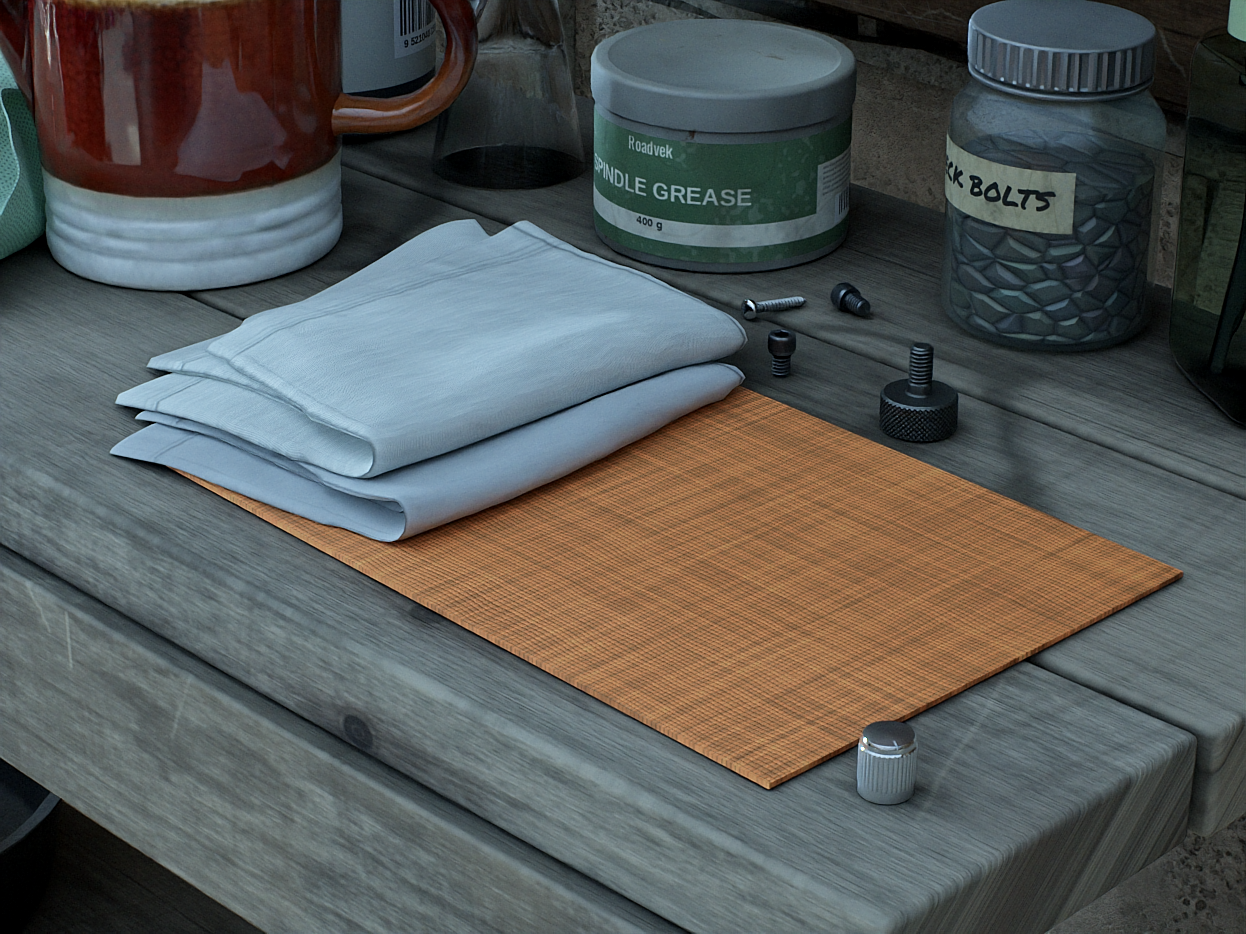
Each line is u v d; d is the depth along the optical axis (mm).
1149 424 966
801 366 1006
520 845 798
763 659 814
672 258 1083
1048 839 741
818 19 1268
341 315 982
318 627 836
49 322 1038
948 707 796
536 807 787
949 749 776
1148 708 799
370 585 858
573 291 1001
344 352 948
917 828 740
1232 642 829
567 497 906
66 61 1036
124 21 1018
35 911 1654
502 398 916
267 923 892
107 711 922
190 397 954
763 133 1061
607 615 837
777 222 1077
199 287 1063
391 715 822
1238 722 790
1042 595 850
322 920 868
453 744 805
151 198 1047
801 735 777
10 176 1159
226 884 902
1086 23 1002
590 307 985
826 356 1014
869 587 854
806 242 1088
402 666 815
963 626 832
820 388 990
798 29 1127
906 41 1237
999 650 820
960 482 918
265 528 891
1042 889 747
